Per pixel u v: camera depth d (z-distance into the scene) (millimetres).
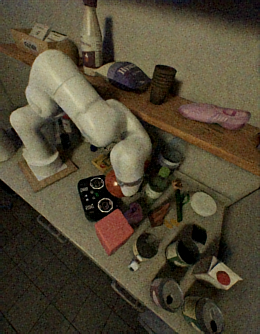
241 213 558
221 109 409
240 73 389
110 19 480
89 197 545
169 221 576
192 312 353
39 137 493
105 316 980
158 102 424
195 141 354
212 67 413
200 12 361
